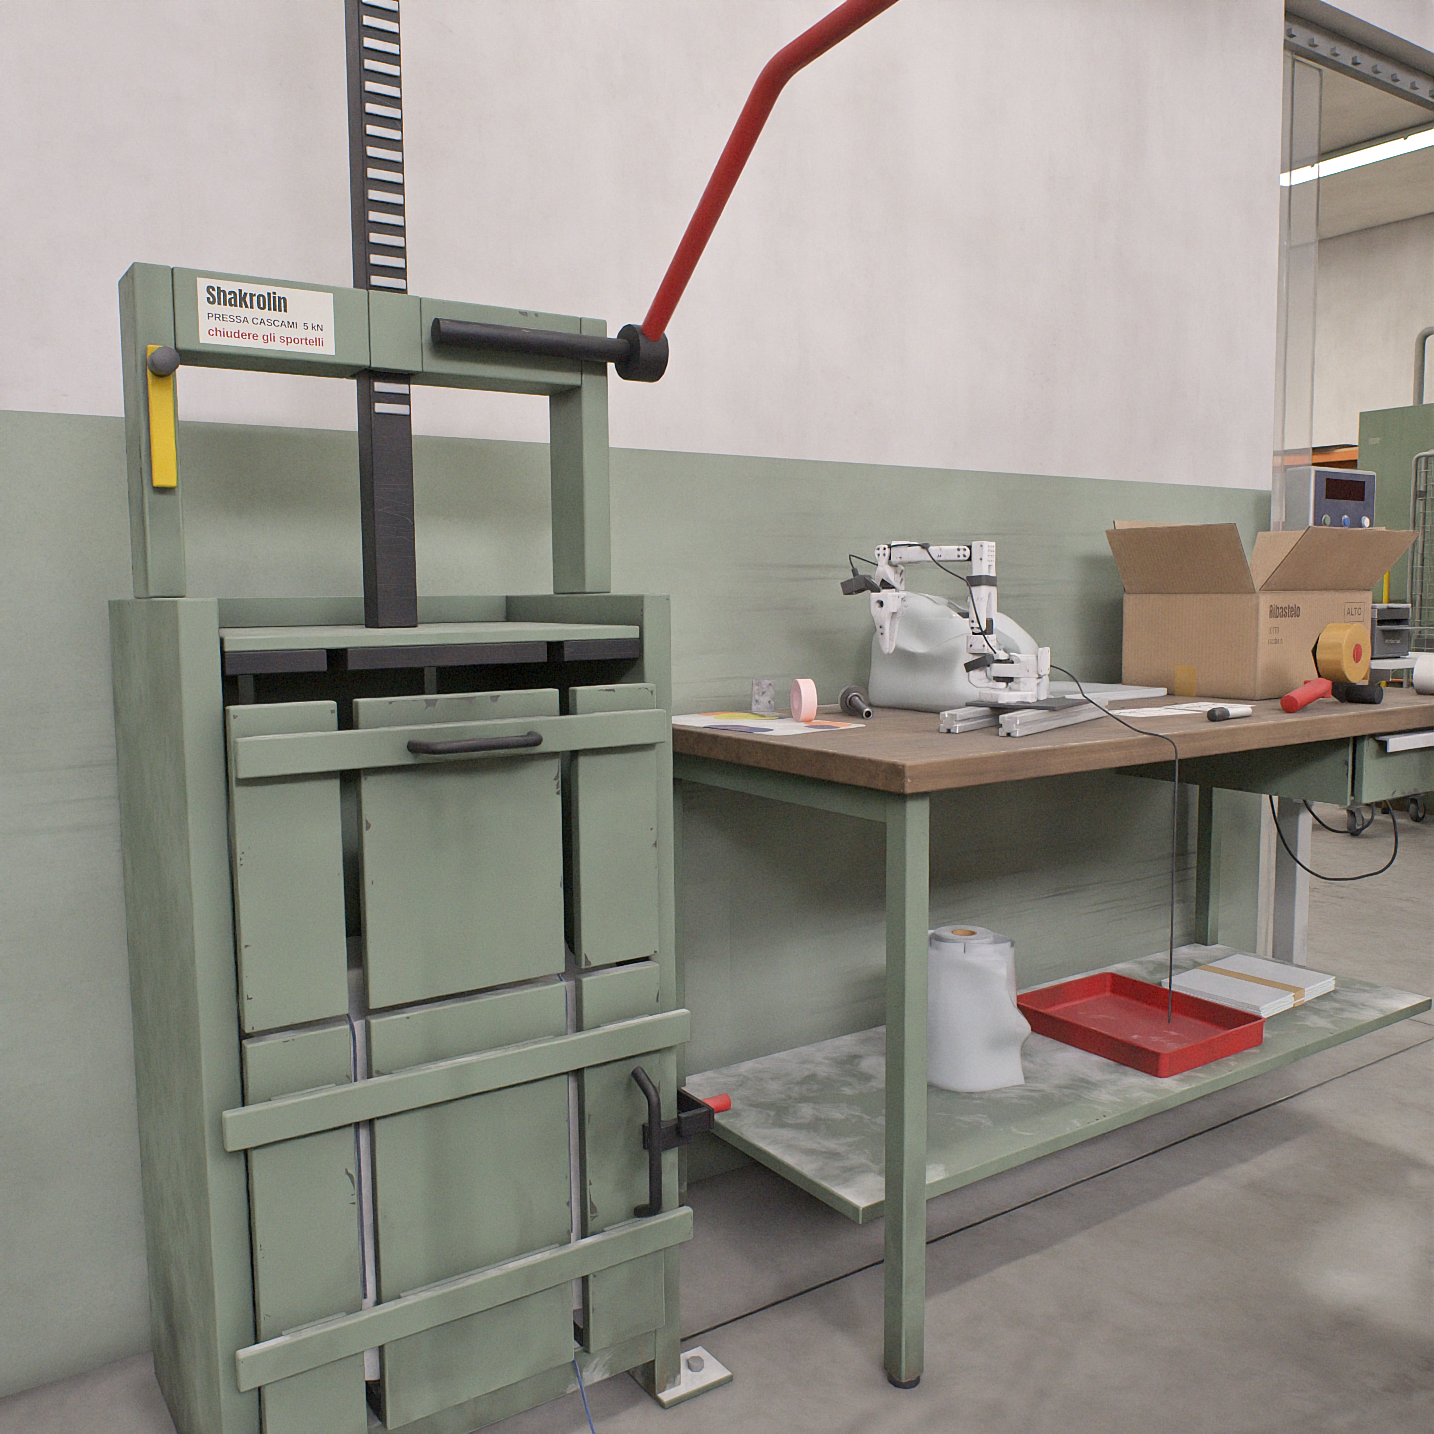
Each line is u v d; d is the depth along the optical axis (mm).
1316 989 2585
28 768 1632
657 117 2073
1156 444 2843
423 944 1396
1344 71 3327
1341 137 7078
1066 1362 1728
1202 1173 2286
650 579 2132
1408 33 3298
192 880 1280
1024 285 2573
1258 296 3014
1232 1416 1608
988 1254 2016
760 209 2199
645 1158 1583
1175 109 2795
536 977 1479
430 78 1857
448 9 1864
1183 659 2465
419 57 1845
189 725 1266
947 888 2580
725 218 2161
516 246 1953
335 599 1738
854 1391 1671
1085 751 1728
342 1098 1333
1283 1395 1648
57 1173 1687
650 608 1556
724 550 2212
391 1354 1411
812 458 2304
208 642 1271
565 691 1741
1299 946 3136
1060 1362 1728
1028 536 2634
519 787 1447
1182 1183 2248
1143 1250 2021
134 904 1587
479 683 1867
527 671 1837
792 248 2244
